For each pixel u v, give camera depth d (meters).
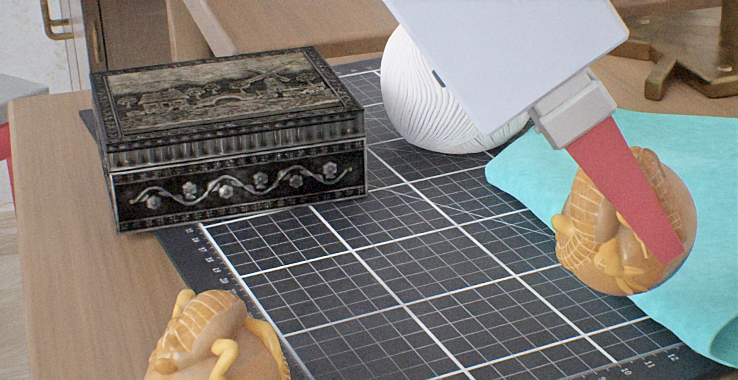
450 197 0.551
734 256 0.475
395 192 0.558
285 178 0.538
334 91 0.557
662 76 0.663
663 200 0.390
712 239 0.496
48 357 0.446
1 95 0.896
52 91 2.372
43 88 0.909
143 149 0.514
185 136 0.517
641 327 0.446
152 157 0.516
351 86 0.687
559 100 0.335
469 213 0.536
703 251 0.485
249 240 0.519
